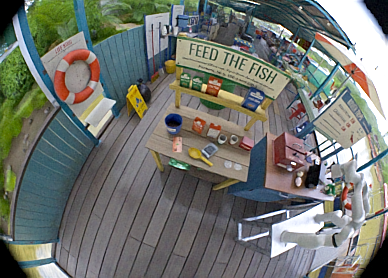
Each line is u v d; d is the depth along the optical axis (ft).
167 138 3.022
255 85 2.181
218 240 3.802
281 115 8.157
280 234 2.055
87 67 2.976
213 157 2.918
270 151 2.984
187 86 2.568
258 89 2.226
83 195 3.785
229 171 2.783
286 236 1.875
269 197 3.594
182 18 6.348
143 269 2.701
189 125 3.301
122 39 3.960
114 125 5.864
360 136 1.360
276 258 3.147
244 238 3.536
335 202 5.880
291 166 2.578
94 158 4.781
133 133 5.778
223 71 2.191
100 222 3.413
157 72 7.887
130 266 2.655
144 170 4.958
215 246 3.651
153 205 4.286
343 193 3.088
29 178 1.374
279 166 2.752
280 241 1.943
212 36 14.511
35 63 0.941
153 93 7.367
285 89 10.782
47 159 2.270
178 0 26.241
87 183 4.117
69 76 2.399
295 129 7.664
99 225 3.330
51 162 2.467
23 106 4.499
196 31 12.149
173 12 5.712
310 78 20.276
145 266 2.806
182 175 5.094
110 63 4.138
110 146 5.241
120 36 3.739
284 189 2.456
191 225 4.065
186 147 2.963
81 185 3.983
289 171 2.734
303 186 2.525
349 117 1.370
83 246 2.487
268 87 2.089
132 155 5.208
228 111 7.354
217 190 4.926
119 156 5.079
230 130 3.398
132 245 3.239
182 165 4.359
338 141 2.042
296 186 2.516
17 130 3.539
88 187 4.040
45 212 1.812
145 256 3.077
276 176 2.625
